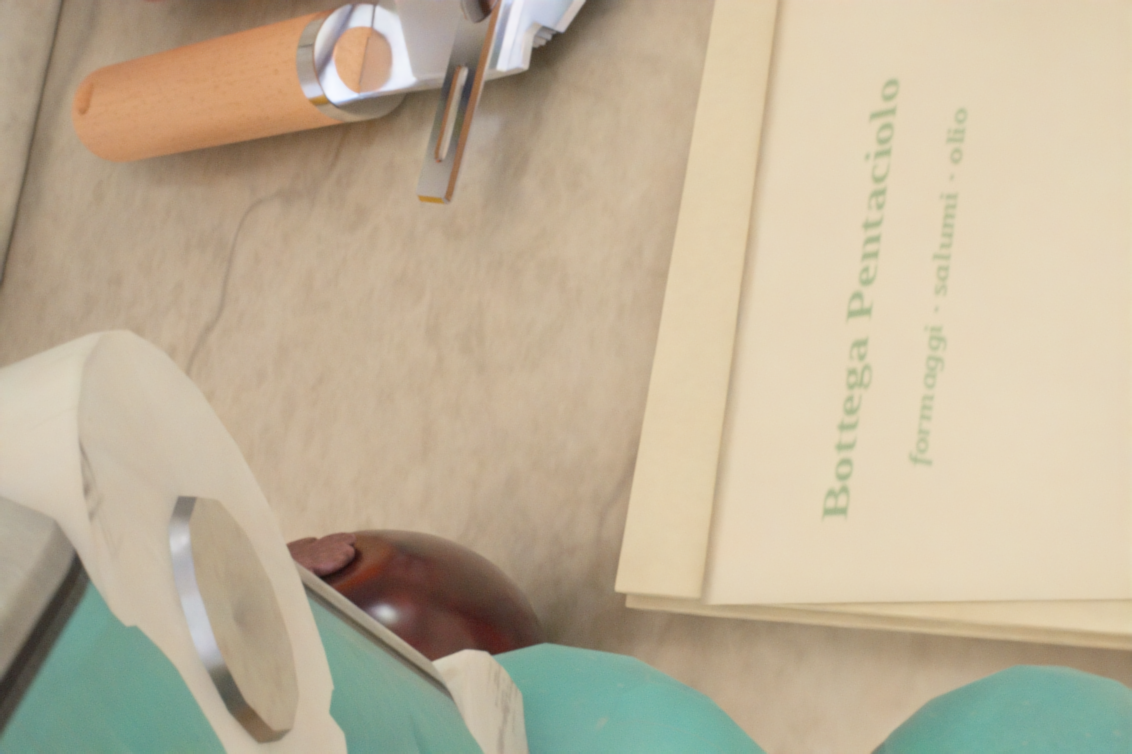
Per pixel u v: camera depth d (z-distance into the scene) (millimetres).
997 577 352
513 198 505
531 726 110
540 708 111
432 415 512
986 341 364
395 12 535
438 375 513
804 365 395
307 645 81
